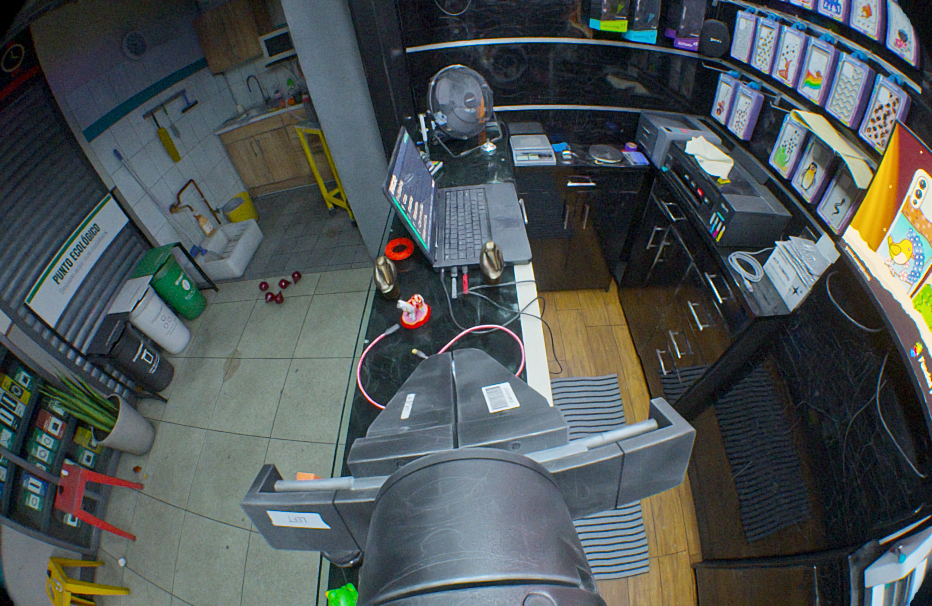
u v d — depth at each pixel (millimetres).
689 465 1223
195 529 1230
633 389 1531
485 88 1004
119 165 1519
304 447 1512
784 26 530
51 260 1082
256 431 1577
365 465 94
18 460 688
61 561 680
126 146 1547
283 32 1964
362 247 2402
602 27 869
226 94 2542
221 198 2700
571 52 1055
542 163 1250
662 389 1303
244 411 1655
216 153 2555
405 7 934
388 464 95
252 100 2724
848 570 283
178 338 1927
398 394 142
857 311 452
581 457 88
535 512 63
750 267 815
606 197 1376
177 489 1361
